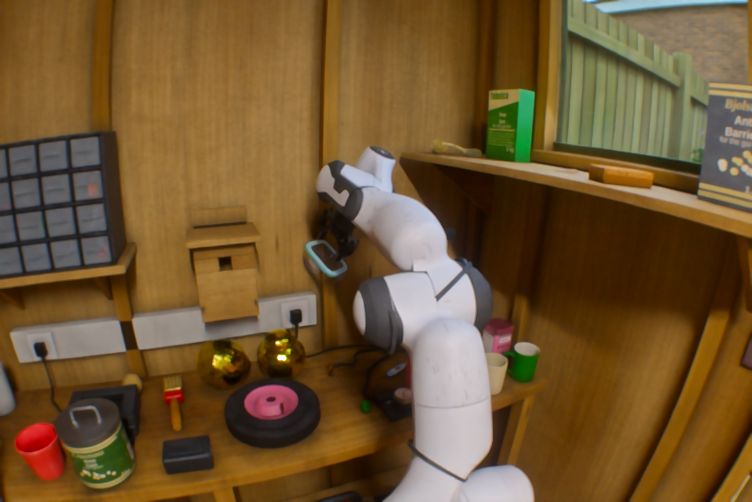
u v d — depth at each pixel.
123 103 0.859
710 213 0.442
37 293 0.872
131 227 0.961
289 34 0.996
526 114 0.966
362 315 0.573
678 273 0.785
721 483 0.656
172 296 1.065
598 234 0.989
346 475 1.574
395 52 1.145
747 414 0.620
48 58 0.724
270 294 1.201
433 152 1.240
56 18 0.698
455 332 0.507
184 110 0.939
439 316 0.558
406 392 0.999
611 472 0.967
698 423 0.733
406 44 1.151
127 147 0.898
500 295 1.382
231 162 1.038
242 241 0.907
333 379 1.128
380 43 1.116
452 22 1.192
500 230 1.348
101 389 0.868
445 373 0.493
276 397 0.937
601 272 0.991
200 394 1.004
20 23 0.651
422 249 0.604
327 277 1.227
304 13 0.993
